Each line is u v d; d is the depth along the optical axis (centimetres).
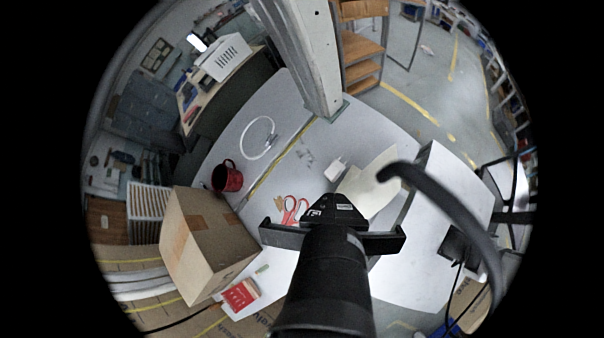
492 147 63.3
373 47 72.0
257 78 77.7
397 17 125.6
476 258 9.6
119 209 61.1
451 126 88.2
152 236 60.1
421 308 19.6
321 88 26.7
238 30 160.3
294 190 39.0
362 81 113.1
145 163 162.8
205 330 24.9
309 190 37.9
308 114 41.9
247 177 43.8
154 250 38.4
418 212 26.9
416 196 27.7
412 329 57.9
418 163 39.2
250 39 199.9
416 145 32.1
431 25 100.6
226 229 33.6
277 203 39.6
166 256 26.1
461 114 84.1
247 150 45.6
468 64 74.0
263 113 46.7
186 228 23.1
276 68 92.1
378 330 71.9
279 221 38.7
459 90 85.1
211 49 54.1
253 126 46.8
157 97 134.3
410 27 114.6
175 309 22.8
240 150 45.5
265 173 43.8
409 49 110.6
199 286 20.3
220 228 31.9
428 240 24.7
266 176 43.3
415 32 110.8
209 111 68.1
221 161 48.5
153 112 144.4
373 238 11.3
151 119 148.1
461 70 82.0
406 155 32.6
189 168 168.6
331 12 39.7
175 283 23.8
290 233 12.5
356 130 37.3
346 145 37.3
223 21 123.9
